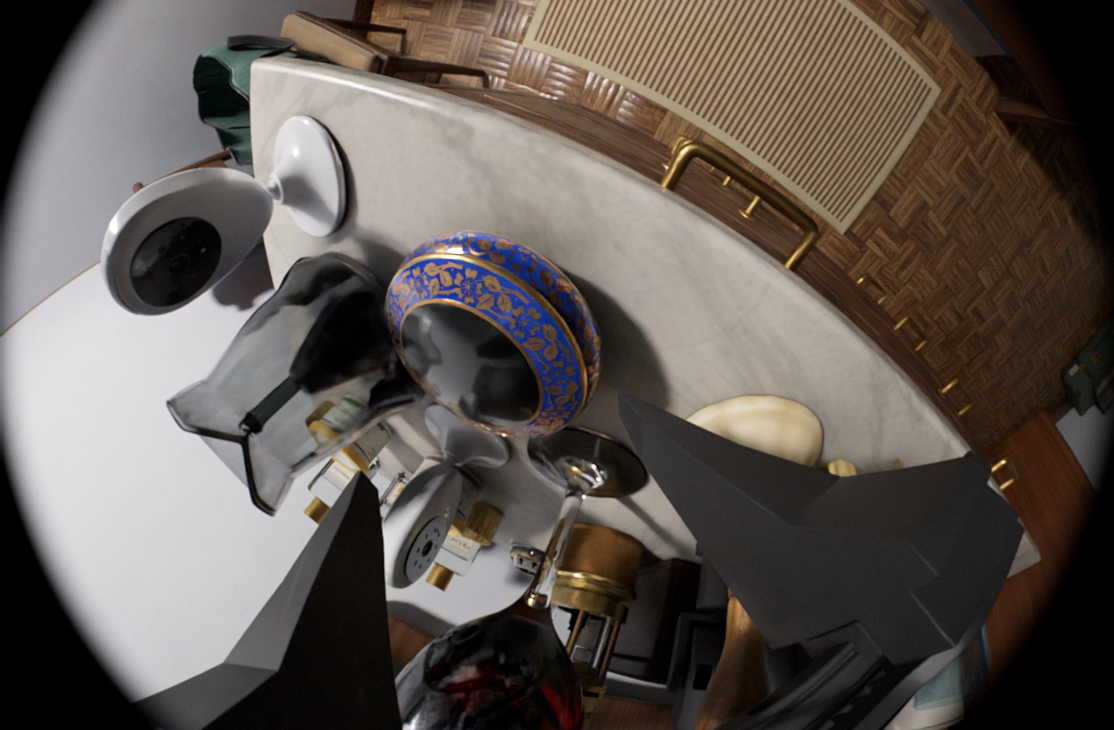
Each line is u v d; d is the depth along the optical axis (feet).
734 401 0.420
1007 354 1.813
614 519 0.770
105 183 0.903
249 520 0.951
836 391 0.358
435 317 0.341
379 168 0.404
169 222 0.203
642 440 0.263
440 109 0.331
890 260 2.228
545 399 0.370
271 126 0.415
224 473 1.014
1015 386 1.859
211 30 1.086
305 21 1.377
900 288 2.302
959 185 1.498
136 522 0.581
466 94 0.817
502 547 1.400
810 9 1.386
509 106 0.861
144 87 0.853
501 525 1.116
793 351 0.355
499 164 0.352
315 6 1.791
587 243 0.375
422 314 0.349
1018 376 1.787
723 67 1.982
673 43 2.002
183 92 1.211
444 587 0.946
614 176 0.326
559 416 0.395
